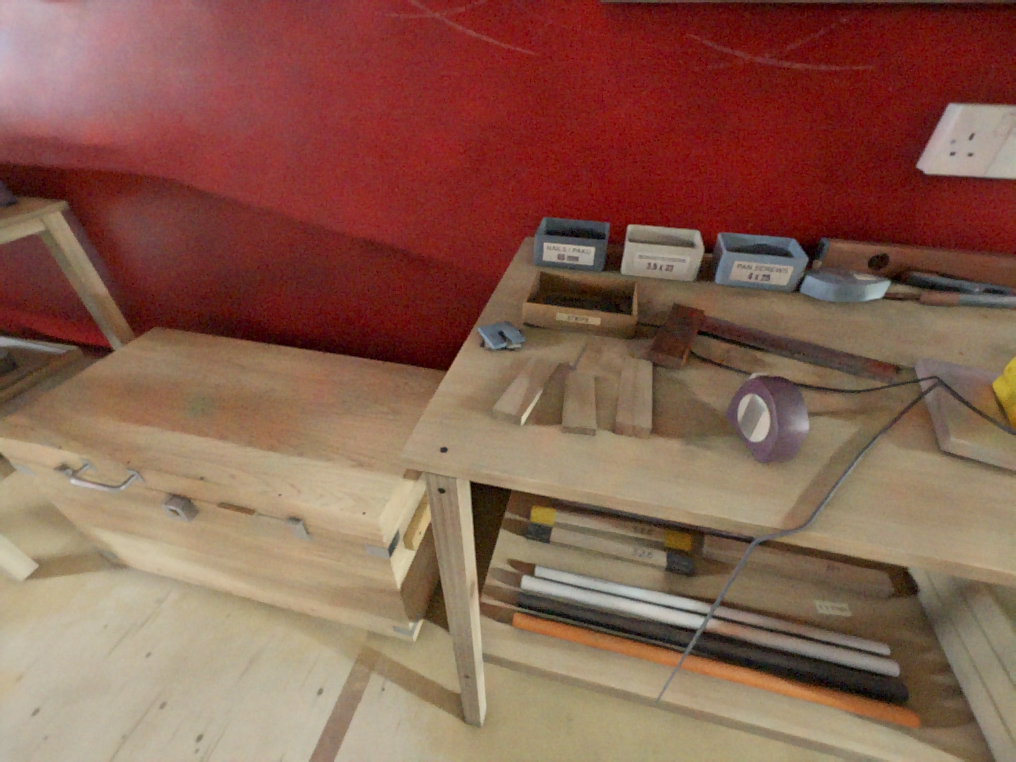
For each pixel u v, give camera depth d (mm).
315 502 776
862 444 451
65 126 1001
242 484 805
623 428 453
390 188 915
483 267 975
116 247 1185
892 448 447
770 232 803
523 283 727
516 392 496
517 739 910
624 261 741
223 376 1050
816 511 383
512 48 727
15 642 1044
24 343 1344
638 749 899
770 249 757
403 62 774
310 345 1239
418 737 911
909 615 814
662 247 711
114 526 1040
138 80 900
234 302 1207
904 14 605
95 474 895
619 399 484
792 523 378
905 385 527
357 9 743
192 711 943
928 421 478
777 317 648
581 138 782
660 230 779
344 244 1020
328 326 1181
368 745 901
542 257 767
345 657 1025
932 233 748
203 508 876
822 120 692
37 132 1027
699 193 791
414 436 454
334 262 1056
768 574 872
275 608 1110
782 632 789
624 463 429
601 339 598
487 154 833
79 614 1095
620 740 910
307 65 812
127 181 1052
